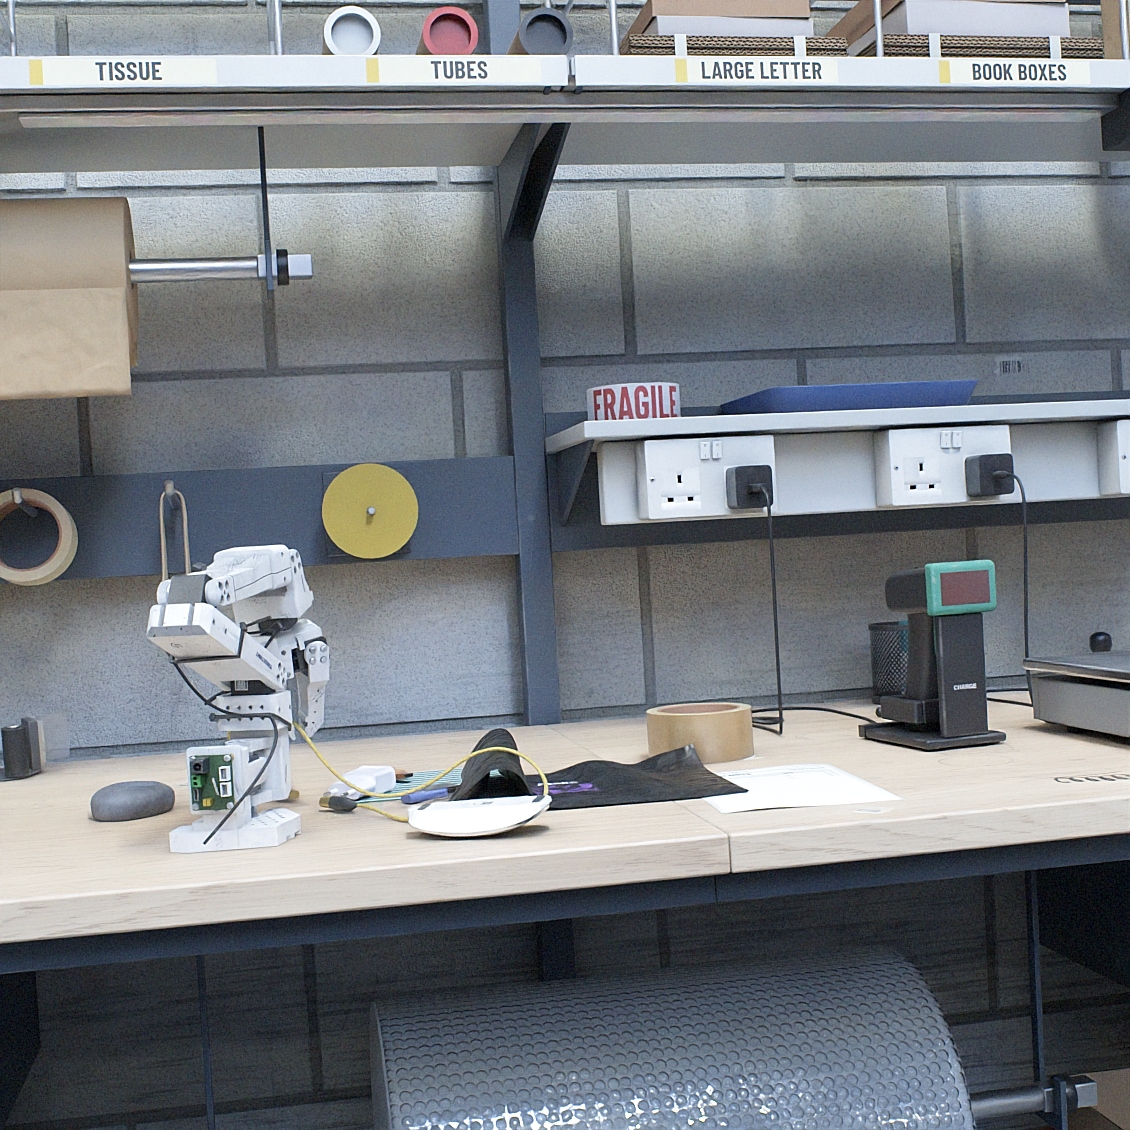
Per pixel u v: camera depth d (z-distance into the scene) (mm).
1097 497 1818
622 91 1575
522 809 1158
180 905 1058
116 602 1851
